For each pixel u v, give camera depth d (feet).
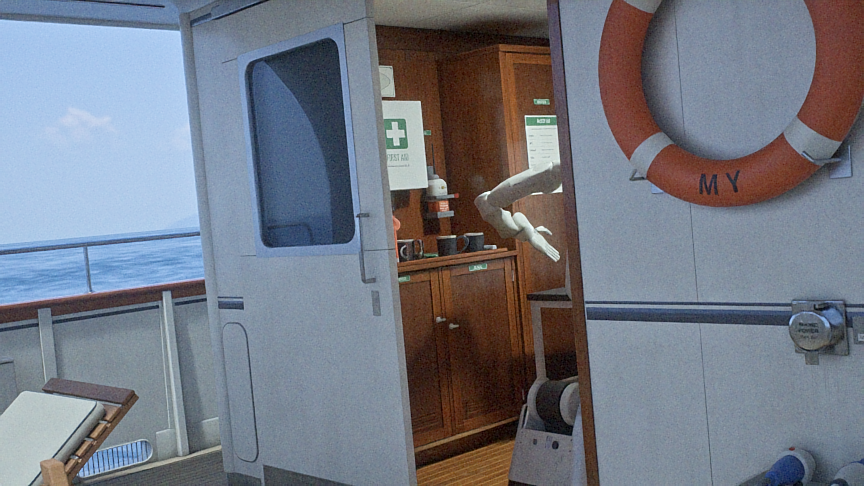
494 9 15.233
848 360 7.130
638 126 7.881
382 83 15.614
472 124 15.999
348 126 10.810
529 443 11.750
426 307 14.216
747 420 7.768
